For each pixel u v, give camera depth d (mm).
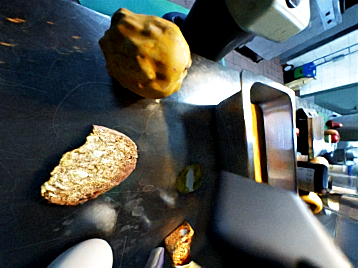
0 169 71
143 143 119
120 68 66
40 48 80
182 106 146
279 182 228
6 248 73
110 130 98
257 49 1610
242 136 130
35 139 79
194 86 157
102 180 90
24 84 76
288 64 2630
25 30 76
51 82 83
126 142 103
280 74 2648
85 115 94
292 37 1437
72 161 81
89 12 95
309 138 394
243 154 133
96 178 88
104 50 69
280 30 153
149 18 58
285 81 2724
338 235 383
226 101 145
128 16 56
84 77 93
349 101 2610
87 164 84
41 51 80
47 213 82
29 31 77
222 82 189
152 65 62
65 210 88
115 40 58
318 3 1056
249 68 1878
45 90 82
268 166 239
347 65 2503
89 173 86
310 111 447
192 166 153
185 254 132
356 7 1757
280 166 222
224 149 160
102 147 90
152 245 125
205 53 188
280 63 2600
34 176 79
